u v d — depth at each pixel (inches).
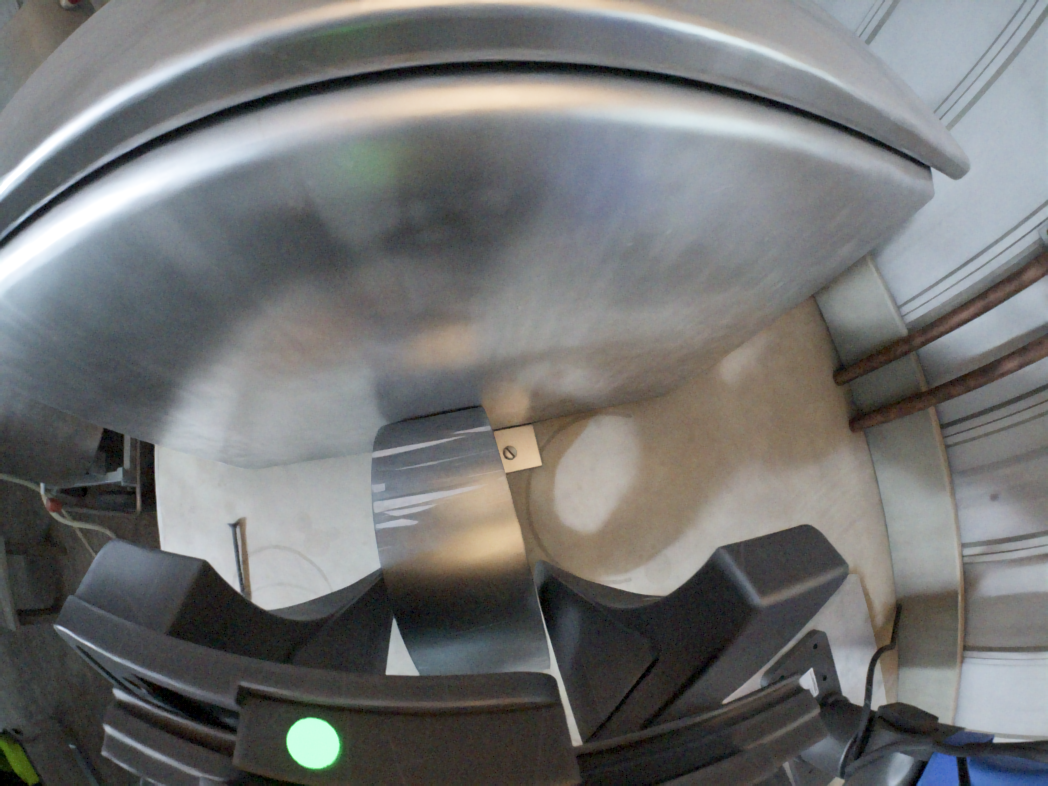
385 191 2.16
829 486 11.42
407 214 2.41
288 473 9.16
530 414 9.43
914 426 10.01
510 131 1.97
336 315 3.32
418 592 4.41
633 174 2.51
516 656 4.72
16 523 23.73
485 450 5.61
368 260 2.74
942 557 8.34
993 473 6.99
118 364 2.67
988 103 4.54
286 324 3.20
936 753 2.61
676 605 2.07
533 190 2.49
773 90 1.98
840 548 10.69
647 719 2.21
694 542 10.19
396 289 3.22
